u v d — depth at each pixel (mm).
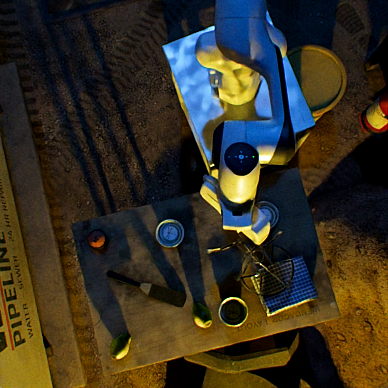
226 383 2194
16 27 2734
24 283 1974
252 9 1062
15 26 2735
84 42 2708
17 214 2216
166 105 2650
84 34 2713
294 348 2132
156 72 2672
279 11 2676
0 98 2275
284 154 1125
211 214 1776
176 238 1763
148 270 1765
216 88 1808
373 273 2224
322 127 2599
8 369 1680
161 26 2698
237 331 1729
